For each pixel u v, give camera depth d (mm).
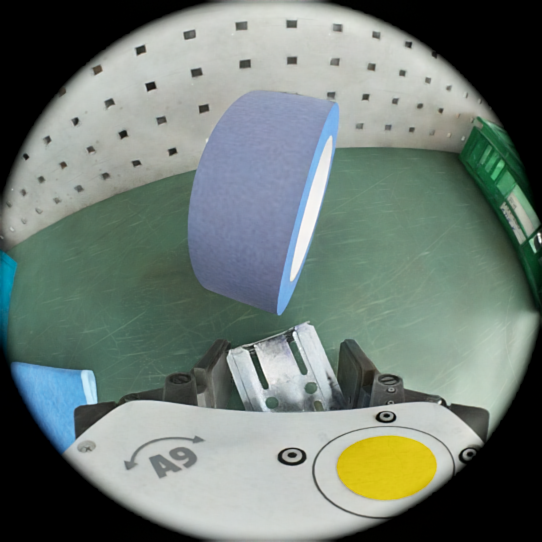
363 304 168
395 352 151
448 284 171
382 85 169
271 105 81
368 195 212
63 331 161
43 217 204
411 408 51
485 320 153
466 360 141
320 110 79
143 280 181
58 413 120
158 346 159
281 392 105
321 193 162
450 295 166
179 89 150
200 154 218
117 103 139
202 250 94
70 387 130
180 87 148
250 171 77
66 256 196
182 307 171
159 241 196
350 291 172
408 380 141
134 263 188
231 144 78
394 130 225
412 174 227
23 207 174
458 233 193
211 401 95
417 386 138
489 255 181
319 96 182
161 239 197
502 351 138
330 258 184
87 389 133
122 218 211
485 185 208
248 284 98
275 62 145
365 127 220
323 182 157
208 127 193
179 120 177
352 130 223
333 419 52
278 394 105
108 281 182
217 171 80
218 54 129
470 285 169
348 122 213
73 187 193
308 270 181
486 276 171
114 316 168
